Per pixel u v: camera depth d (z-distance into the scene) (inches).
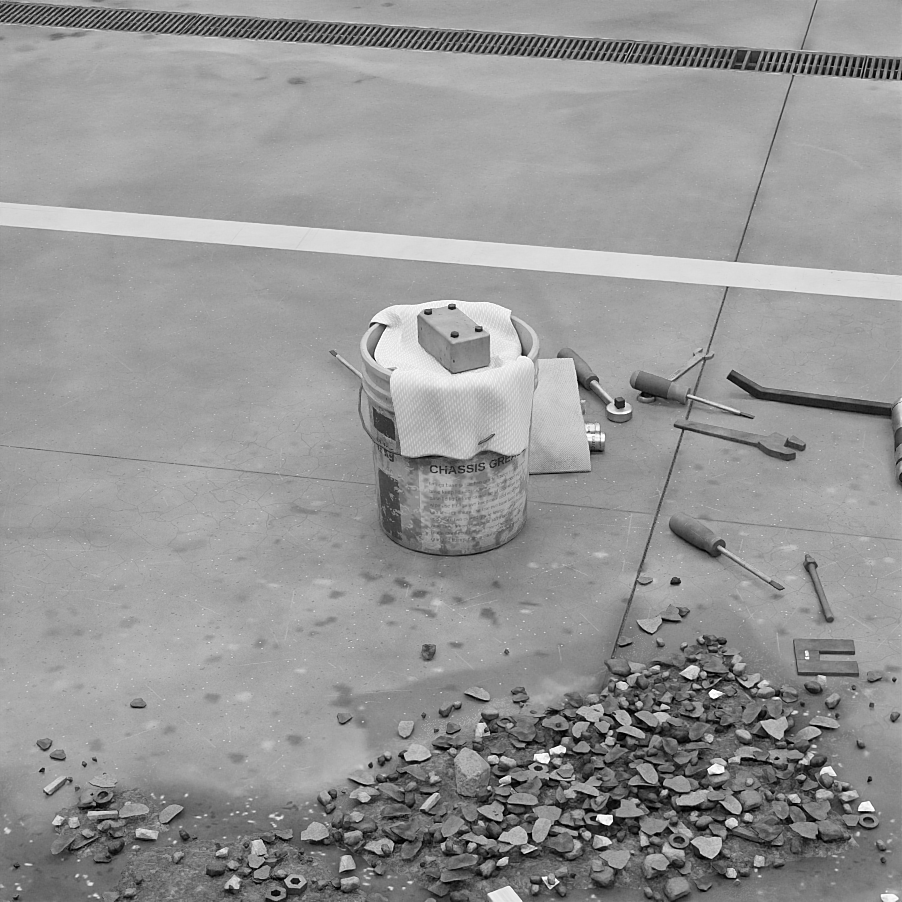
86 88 188.75
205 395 140.30
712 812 103.19
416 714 110.65
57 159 174.95
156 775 106.68
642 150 174.92
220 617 118.43
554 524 126.19
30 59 195.26
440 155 174.60
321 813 103.98
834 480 130.04
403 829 101.40
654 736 107.60
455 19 203.10
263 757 107.79
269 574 122.04
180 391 140.82
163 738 109.22
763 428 135.59
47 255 159.15
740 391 139.78
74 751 108.41
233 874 99.97
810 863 100.42
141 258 158.48
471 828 101.39
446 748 108.18
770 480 130.14
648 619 117.32
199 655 115.38
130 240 161.23
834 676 112.98
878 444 133.68
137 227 163.17
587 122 180.31
